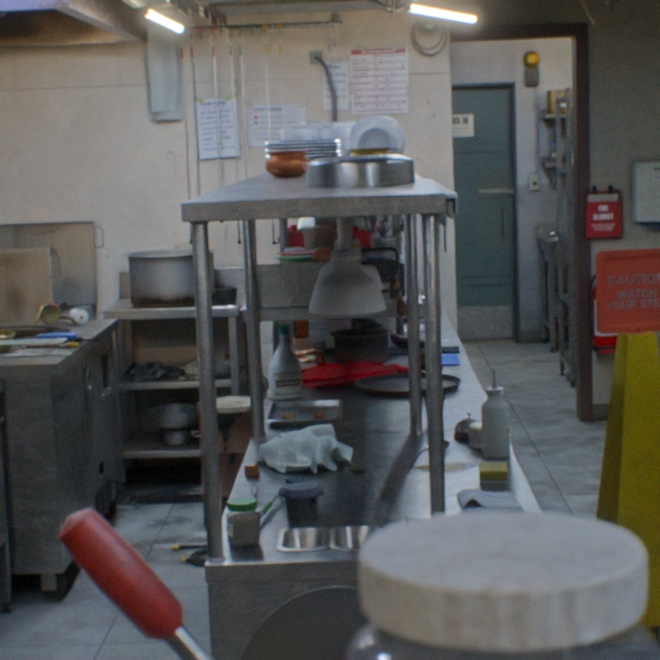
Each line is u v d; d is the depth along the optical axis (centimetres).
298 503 306.5
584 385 816.4
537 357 1058.0
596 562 37.9
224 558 280.5
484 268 1132.6
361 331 530.0
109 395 628.8
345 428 403.4
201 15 659.2
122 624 500.9
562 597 36.1
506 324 1138.0
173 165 724.7
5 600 516.9
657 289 435.5
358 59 715.4
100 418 606.0
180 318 735.3
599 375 816.3
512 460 356.3
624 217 803.7
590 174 800.9
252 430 391.7
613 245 806.0
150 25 715.0
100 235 730.4
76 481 552.6
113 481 615.8
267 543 290.9
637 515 433.7
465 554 39.1
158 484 706.0
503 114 1115.9
